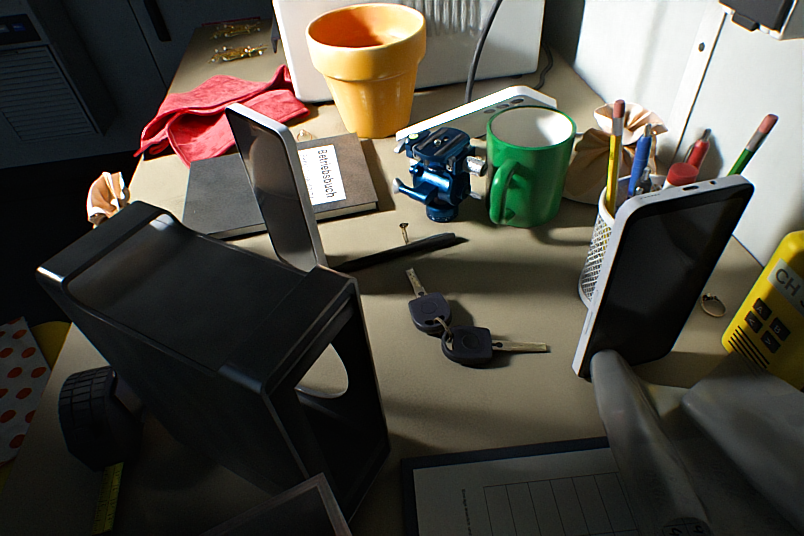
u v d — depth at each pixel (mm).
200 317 229
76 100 1632
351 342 263
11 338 587
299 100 720
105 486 346
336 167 591
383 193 571
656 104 571
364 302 455
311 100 722
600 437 345
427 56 701
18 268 1687
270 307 230
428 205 521
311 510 253
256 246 522
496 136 501
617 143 345
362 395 303
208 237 269
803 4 316
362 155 605
